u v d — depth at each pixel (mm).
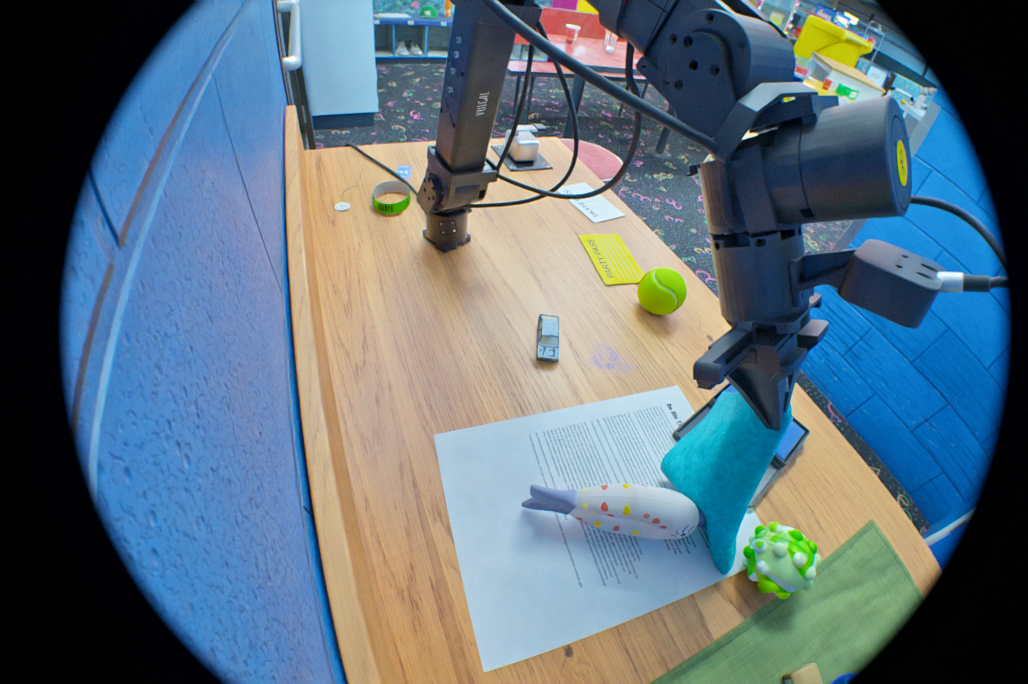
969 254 1150
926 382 1368
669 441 448
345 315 496
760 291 246
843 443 482
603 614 323
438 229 585
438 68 4083
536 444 420
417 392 440
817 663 306
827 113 189
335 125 2786
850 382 1658
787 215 219
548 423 439
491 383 463
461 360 479
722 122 213
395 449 394
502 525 361
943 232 1221
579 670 293
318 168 718
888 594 353
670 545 370
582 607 324
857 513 417
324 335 459
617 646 308
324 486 275
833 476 447
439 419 423
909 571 372
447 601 313
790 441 455
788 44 218
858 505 424
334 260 559
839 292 215
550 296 579
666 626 322
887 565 376
